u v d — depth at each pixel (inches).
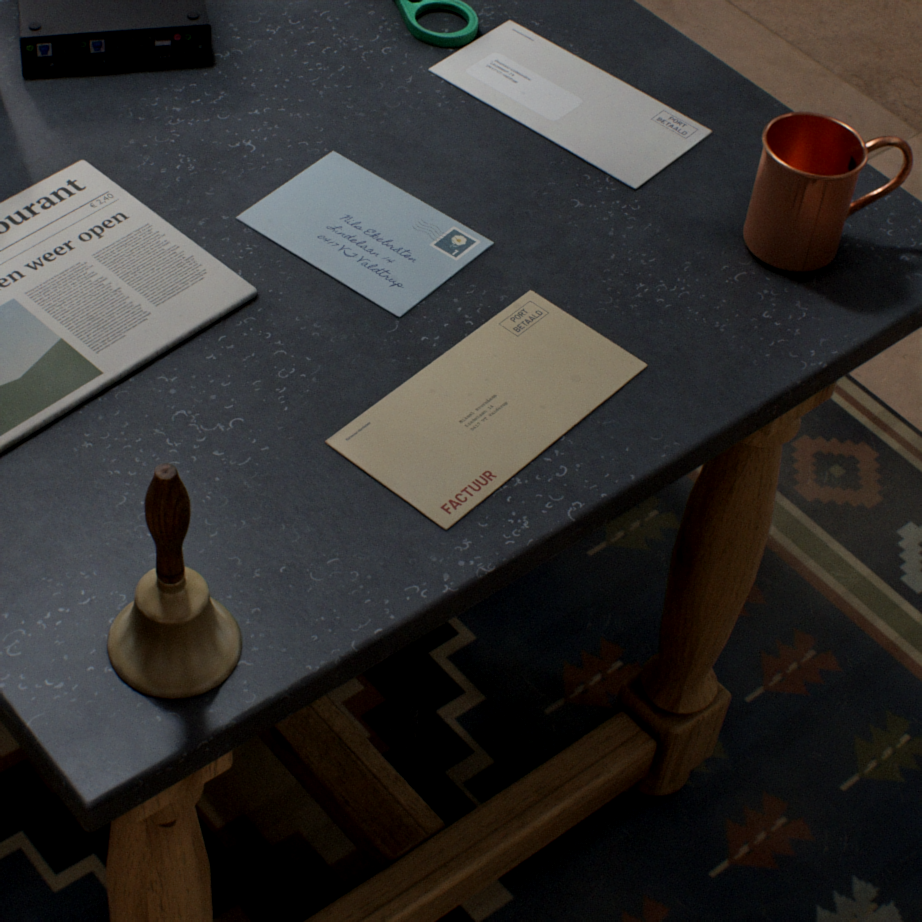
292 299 54.10
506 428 50.90
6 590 45.80
